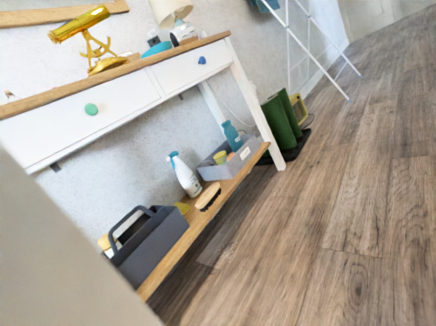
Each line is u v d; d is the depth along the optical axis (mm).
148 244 719
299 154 1344
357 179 916
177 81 824
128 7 1047
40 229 92
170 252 761
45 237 92
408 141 970
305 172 1146
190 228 834
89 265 108
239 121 1556
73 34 691
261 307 650
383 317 504
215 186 948
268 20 2057
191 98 1278
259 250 842
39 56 802
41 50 809
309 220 850
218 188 954
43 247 89
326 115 1665
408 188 762
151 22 1155
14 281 72
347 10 3869
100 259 118
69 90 558
